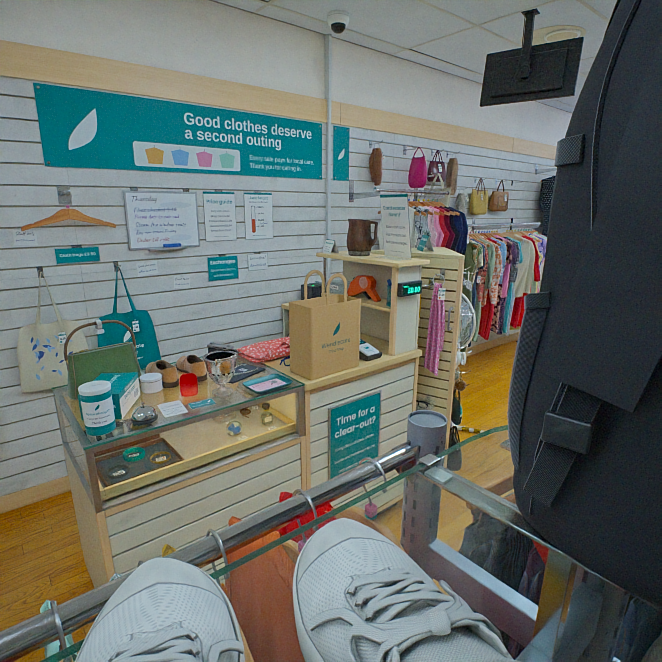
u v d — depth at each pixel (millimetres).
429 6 2580
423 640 189
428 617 189
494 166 4570
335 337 1843
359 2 2539
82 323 2444
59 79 2131
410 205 3363
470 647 180
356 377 1964
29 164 2150
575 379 282
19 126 2083
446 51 3341
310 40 2969
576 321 272
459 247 3686
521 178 4942
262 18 2729
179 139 2555
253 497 1744
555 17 2694
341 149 3295
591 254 257
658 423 275
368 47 3256
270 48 2805
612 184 242
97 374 1620
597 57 285
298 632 272
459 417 2549
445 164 4078
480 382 4256
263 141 2888
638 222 238
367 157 3476
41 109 2118
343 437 1990
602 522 312
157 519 1499
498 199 4571
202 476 1571
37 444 2427
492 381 4282
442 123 3919
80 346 2415
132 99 2357
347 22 2689
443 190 3772
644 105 226
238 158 2806
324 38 3032
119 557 1440
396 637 188
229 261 2918
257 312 3145
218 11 2557
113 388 1482
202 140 2639
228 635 241
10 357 2261
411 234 3303
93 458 1317
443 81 3857
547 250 337
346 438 2004
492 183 4610
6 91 2023
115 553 1428
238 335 3087
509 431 385
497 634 198
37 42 2069
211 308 2916
